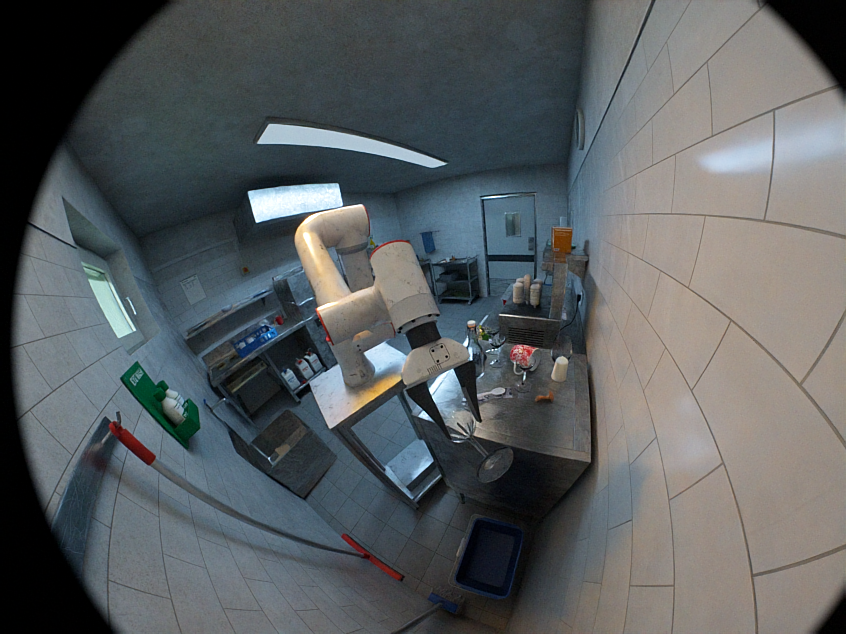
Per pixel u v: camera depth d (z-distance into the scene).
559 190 2.708
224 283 1.507
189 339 1.199
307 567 0.374
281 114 0.545
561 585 0.306
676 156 0.154
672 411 0.198
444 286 4.674
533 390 0.653
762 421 0.064
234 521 0.289
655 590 0.087
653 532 0.145
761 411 0.068
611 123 0.369
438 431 0.612
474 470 0.697
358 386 0.748
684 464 0.145
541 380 0.687
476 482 0.776
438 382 0.738
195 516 0.171
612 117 0.347
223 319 1.564
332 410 0.644
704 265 0.151
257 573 0.194
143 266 0.543
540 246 3.377
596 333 0.733
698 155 0.112
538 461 0.495
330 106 0.668
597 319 0.738
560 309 0.853
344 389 0.738
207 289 1.329
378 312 0.367
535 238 3.380
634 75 0.158
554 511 0.714
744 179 0.064
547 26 0.274
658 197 0.236
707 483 0.102
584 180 1.013
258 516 0.428
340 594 0.341
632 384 0.349
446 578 0.776
